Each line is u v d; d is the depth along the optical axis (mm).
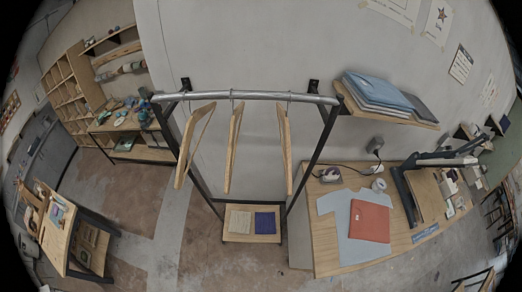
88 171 1579
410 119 470
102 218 1207
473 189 791
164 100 377
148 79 1422
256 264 1219
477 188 787
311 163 612
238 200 1539
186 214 1472
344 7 364
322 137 502
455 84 459
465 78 392
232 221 1329
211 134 839
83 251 704
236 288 1054
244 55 526
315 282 1102
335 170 862
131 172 1709
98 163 1712
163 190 1614
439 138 835
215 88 629
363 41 450
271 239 1257
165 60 506
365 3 333
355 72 557
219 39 472
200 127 798
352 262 604
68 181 1345
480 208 1188
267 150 945
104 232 968
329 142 891
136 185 1600
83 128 1508
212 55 517
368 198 842
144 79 1412
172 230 1337
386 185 835
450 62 379
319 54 515
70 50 600
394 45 431
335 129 811
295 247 1011
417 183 753
